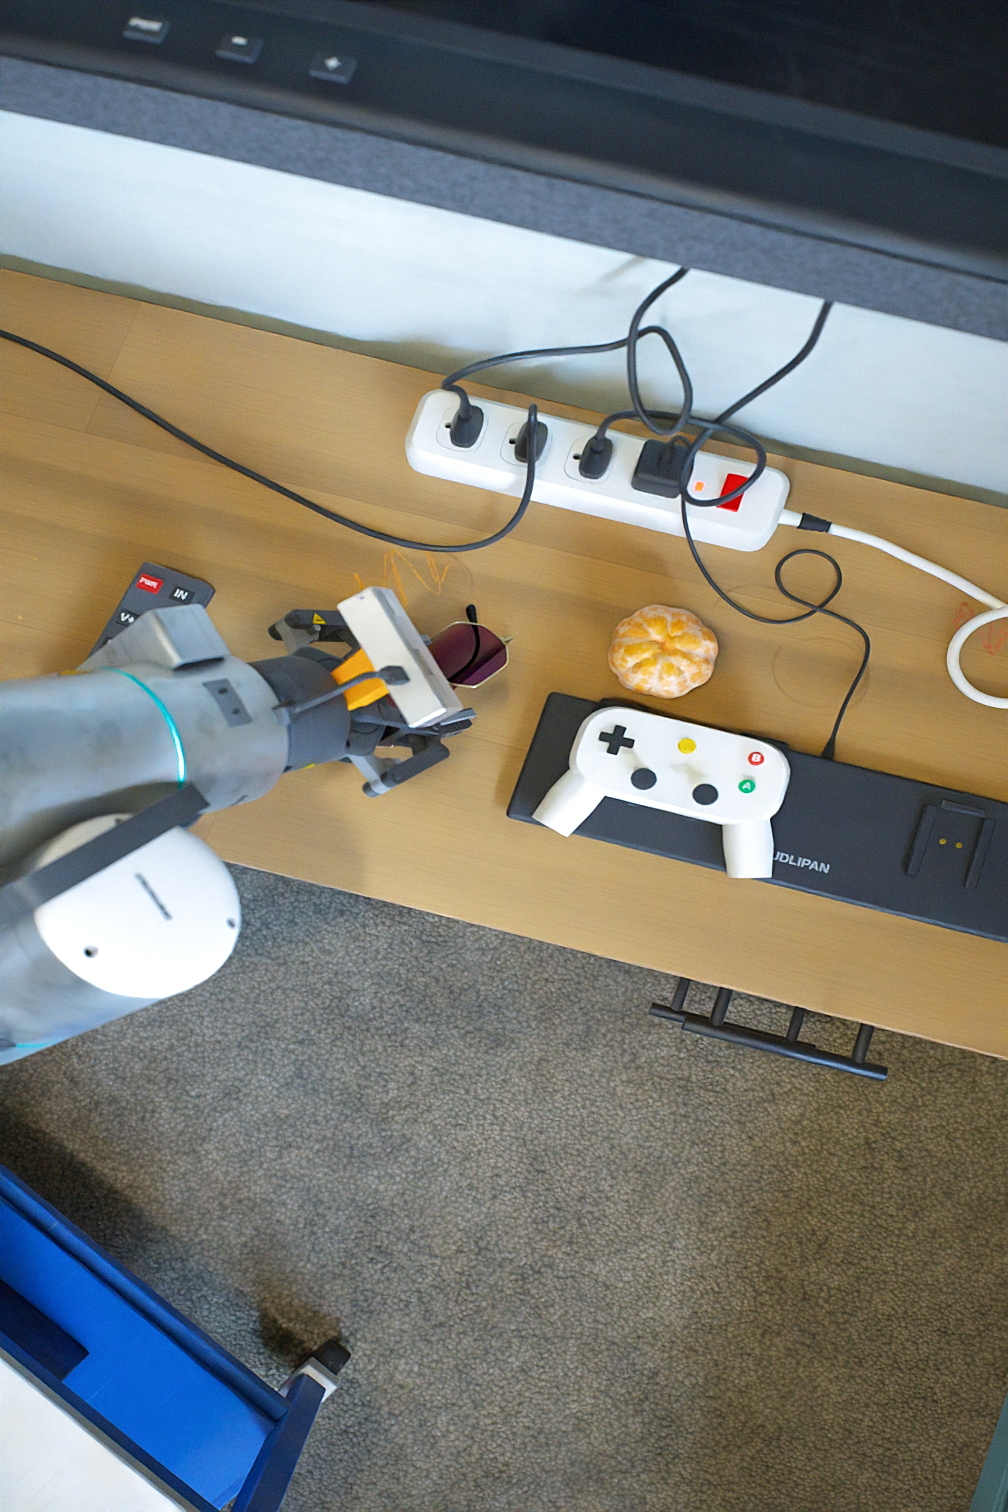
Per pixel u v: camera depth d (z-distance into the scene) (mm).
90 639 953
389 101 604
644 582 963
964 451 937
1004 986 918
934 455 954
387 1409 1385
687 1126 1434
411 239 839
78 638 953
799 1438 1383
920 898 915
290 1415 1187
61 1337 1173
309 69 606
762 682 951
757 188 598
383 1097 1436
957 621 960
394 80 606
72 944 628
